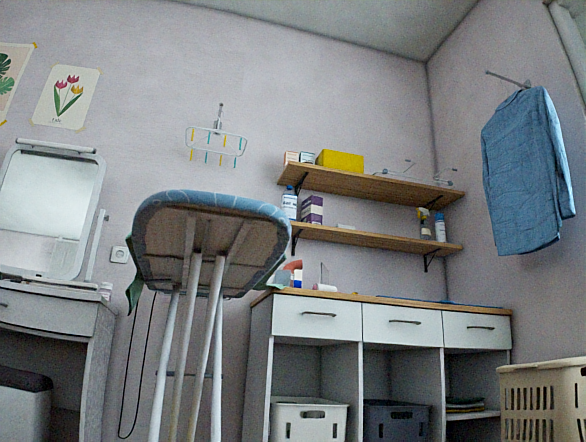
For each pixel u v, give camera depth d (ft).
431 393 5.649
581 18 7.039
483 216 7.094
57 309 4.531
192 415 4.138
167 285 5.277
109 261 6.332
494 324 5.935
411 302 5.623
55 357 5.552
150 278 4.810
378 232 7.841
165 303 6.354
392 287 7.529
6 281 4.395
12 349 5.379
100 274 6.233
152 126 7.284
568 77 5.339
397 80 9.324
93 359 4.658
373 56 9.371
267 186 7.515
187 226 2.762
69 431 5.353
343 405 5.092
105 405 5.647
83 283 4.865
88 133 6.915
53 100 6.923
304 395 6.394
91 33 7.578
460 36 8.402
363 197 7.936
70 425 5.390
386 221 7.974
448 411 5.707
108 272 6.275
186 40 8.103
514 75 6.644
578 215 5.077
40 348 5.525
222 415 6.047
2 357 5.287
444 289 7.820
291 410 4.934
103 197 6.632
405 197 7.840
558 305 5.219
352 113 8.640
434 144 8.953
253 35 8.610
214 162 7.382
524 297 5.907
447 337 5.651
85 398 4.355
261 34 8.678
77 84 7.149
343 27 8.897
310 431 4.920
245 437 5.665
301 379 6.462
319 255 7.339
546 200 5.019
